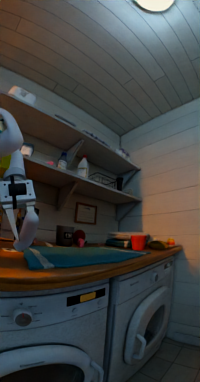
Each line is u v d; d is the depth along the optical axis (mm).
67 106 1255
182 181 1050
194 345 459
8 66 749
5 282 172
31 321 188
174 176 1118
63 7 358
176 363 339
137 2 317
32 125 821
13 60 707
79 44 682
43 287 219
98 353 276
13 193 304
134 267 438
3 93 527
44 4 301
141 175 1405
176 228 987
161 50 675
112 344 315
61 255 460
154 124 1431
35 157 938
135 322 381
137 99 1223
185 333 575
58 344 220
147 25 493
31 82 966
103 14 439
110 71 937
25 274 216
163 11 352
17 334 164
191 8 255
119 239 985
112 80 1030
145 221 1226
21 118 742
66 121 880
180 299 749
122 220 1436
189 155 1044
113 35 608
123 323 375
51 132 907
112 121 1578
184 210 978
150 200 1248
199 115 1014
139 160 1478
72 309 284
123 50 731
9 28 404
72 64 862
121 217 1394
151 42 626
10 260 278
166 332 680
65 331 246
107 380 221
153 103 1243
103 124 1633
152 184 1276
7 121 290
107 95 1207
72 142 1030
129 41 647
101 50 741
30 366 111
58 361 158
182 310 695
